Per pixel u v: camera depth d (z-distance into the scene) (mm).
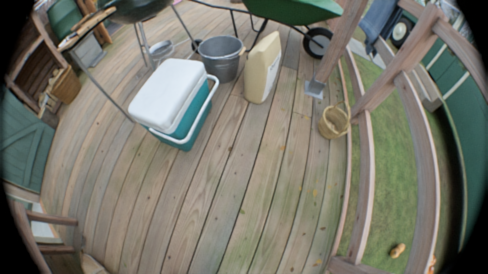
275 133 866
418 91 1209
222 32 1390
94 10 847
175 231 601
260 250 581
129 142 801
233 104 947
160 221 615
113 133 823
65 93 820
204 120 873
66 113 897
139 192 671
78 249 368
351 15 446
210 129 863
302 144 840
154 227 595
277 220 653
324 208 674
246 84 825
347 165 784
